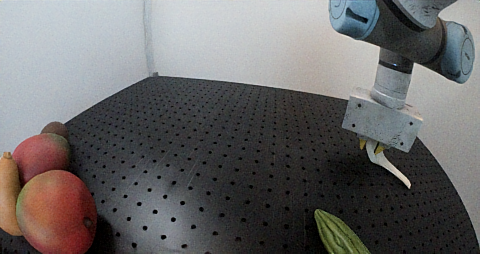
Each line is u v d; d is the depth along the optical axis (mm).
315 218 147
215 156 255
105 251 100
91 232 92
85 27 306
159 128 316
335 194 182
